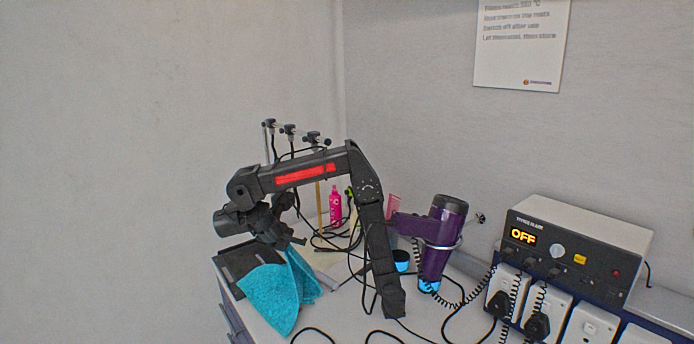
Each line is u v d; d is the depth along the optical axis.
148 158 0.940
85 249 0.887
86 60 0.779
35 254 0.804
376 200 0.682
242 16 0.999
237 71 1.038
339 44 1.202
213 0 0.933
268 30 1.063
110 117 0.850
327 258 1.021
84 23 0.753
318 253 1.049
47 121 0.757
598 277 0.511
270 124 0.957
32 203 0.776
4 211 0.736
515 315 0.664
